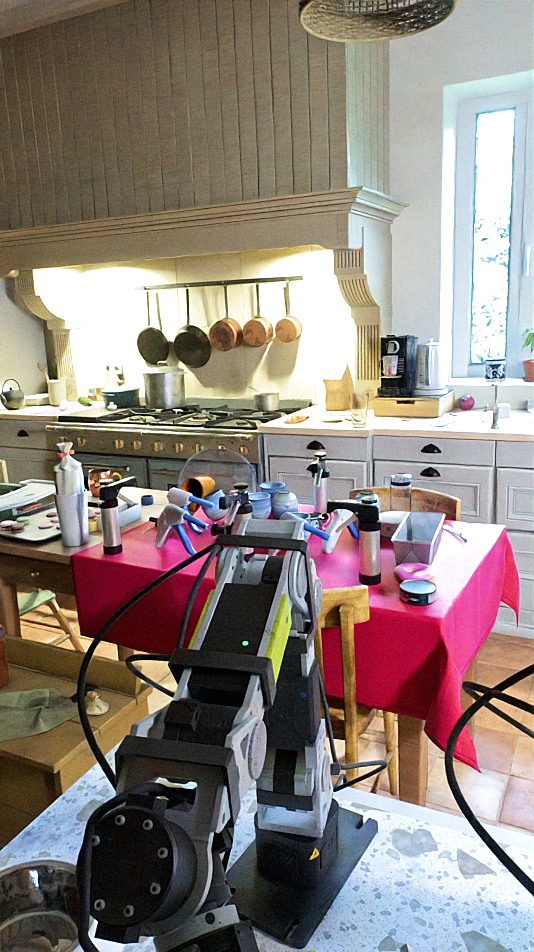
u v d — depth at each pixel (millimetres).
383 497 2405
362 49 3003
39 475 4129
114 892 397
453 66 3215
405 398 3311
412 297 3541
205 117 3191
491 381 3538
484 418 3201
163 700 2666
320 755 787
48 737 1674
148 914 387
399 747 1720
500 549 2086
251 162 3136
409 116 3349
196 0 3076
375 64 3159
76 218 3633
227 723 514
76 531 2134
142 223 3395
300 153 3026
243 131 3119
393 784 2083
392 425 3126
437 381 3337
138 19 3219
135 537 2204
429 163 3358
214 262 3973
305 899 805
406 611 1588
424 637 1563
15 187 3763
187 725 509
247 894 816
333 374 3581
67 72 3456
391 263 3537
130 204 3467
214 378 4150
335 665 1696
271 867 839
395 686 1630
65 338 4397
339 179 2977
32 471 4148
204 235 3319
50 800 1652
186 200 3323
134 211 3466
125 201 3476
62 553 2089
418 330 3566
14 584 2370
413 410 3305
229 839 501
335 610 1576
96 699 1772
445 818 940
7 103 3660
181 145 3269
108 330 4442
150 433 3512
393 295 3581
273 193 3122
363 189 2866
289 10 2907
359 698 1685
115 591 2000
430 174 3367
